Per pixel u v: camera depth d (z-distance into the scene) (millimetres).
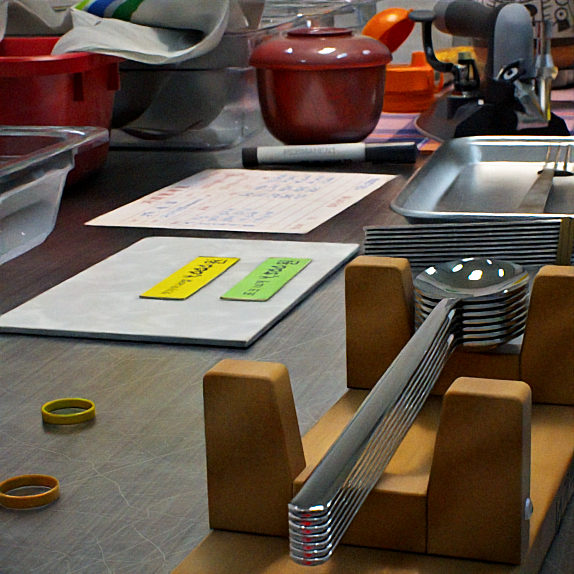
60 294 752
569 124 1283
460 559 404
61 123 1023
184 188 1055
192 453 535
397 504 406
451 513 401
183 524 473
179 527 471
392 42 1429
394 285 534
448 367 535
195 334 673
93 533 468
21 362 652
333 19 2908
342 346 662
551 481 457
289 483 415
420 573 396
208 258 815
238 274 783
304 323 701
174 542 460
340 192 1024
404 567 400
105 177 1113
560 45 1502
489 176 1064
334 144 1133
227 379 414
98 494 500
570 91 1517
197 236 898
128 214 969
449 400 393
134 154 1218
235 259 811
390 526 408
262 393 411
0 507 491
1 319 708
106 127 1100
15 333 697
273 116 1157
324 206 976
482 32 1187
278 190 1038
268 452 415
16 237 911
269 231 902
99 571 441
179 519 477
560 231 762
